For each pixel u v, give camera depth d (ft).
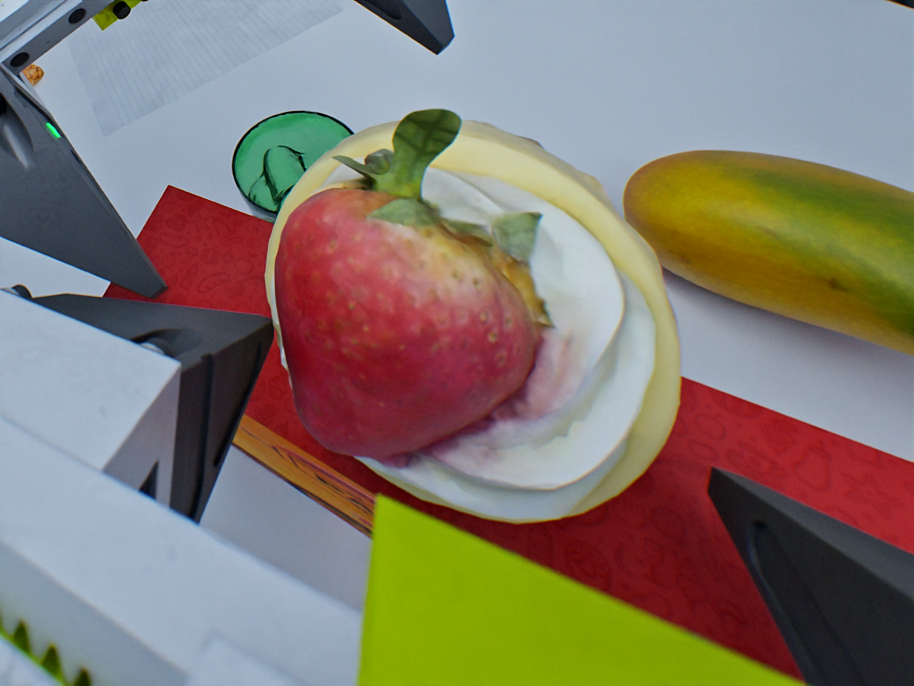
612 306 0.263
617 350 0.266
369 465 0.347
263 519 0.979
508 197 0.311
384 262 0.271
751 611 0.343
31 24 0.463
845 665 0.205
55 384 0.207
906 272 0.707
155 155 1.674
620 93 1.319
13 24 0.461
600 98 1.327
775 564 0.245
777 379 0.888
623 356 0.266
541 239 0.285
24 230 0.378
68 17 0.467
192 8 2.149
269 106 1.660
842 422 0.833
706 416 0.411
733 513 0.272
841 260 0.751
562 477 0.264
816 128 1.126
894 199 0.771
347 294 0.275
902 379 0.843
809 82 1.193
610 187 1.177
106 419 0.191
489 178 0.326
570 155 1.254
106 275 0.373
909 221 0.737
